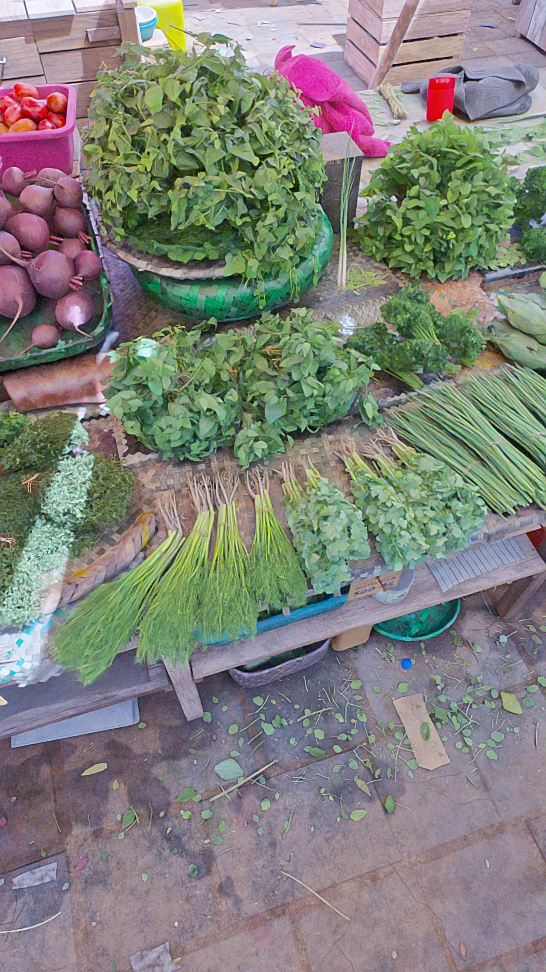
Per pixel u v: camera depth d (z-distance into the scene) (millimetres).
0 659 1048
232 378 1322
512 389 1328
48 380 1313
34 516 1162
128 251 1440
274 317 1332
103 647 1022
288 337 1256
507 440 1301
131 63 1330
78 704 1369
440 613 1893
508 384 1330
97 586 1113
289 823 1563
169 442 1207
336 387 1249
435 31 3734
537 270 1625
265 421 1323
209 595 1054
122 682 1396
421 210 1462
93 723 1686
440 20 3694
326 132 1880
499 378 1434
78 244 1362
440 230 1466
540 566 1576
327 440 1326
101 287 1356
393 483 1209
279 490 1250
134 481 1258
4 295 1258
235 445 1281
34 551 1131
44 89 1703
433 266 1517
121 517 1210
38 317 1363
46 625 1084
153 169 1207
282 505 1228
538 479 1185
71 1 2777
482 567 1571
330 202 1576
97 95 1303
